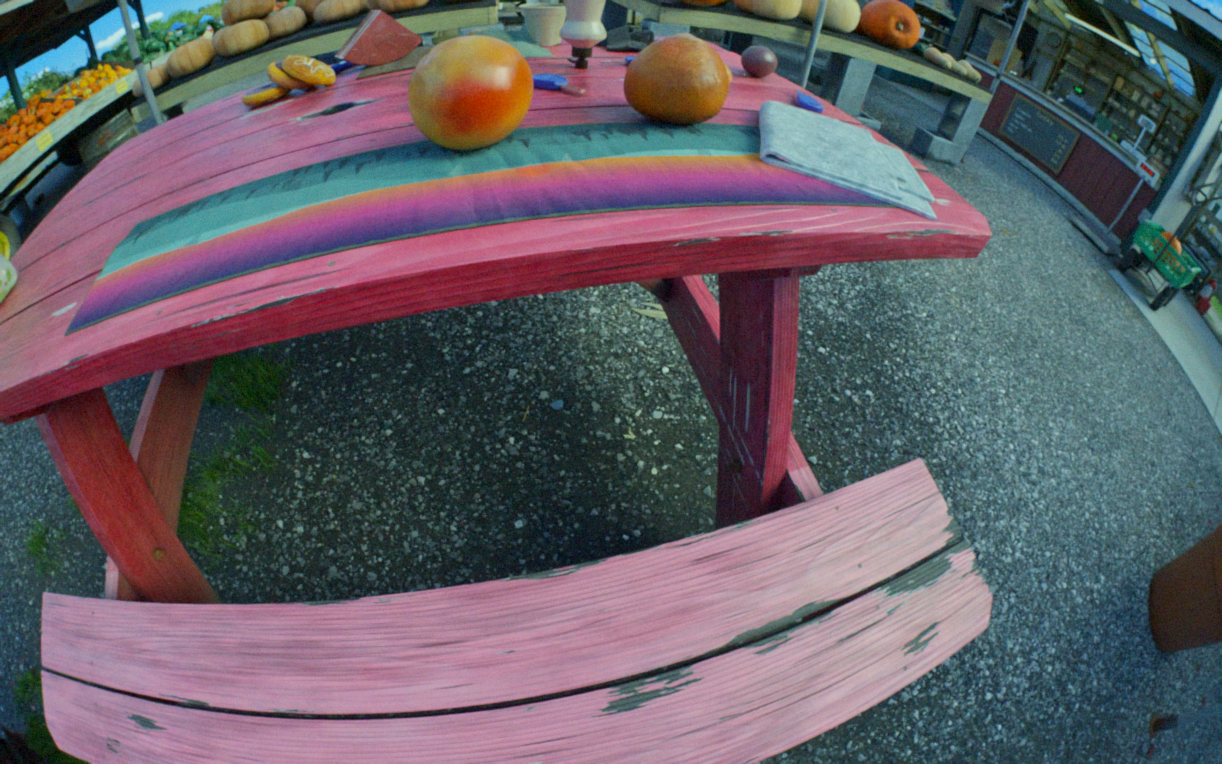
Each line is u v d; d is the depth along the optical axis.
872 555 0.477
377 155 0.356
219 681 0.314
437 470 0.912
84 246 0.288
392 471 0.900
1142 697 0.435
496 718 0.353
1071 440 1.035
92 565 0.600
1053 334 1.384
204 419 0.922
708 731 0.353
